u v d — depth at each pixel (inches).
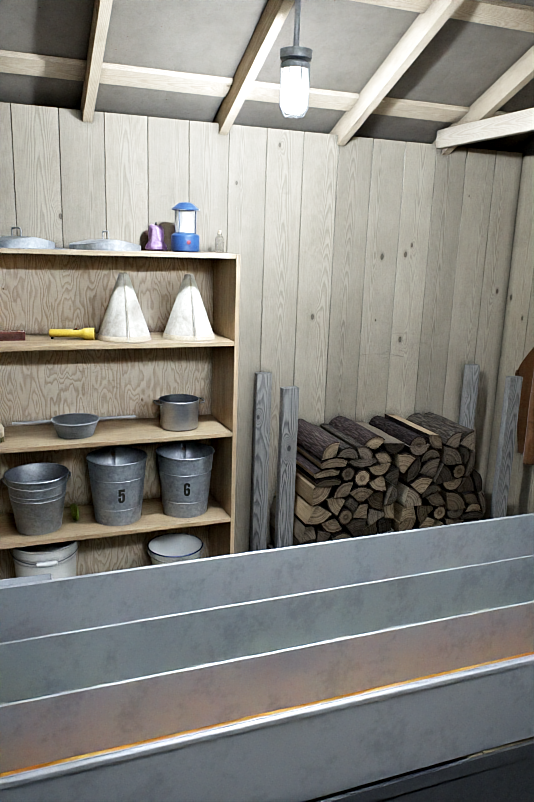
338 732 48.55
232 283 117.58
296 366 139.21
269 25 97.76
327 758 48.74
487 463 163.23
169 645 59.84
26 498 113.04
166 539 133.89
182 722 52.83
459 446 137.74
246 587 70.50
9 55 101.72
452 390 154.61
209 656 61.57
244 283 131.23
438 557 78.86
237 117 125.38
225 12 98.93
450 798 53.76
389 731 50.30
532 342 147.22
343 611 65.84
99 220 119.13
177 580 67.46
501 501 145.51
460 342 152.39
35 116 111.89
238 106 115.38
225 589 69.66
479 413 158.86
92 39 97.90
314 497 127.83
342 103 123.60
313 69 114.16
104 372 125.09
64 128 113.83
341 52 110.68
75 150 115.20
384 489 132.92
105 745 50.86
